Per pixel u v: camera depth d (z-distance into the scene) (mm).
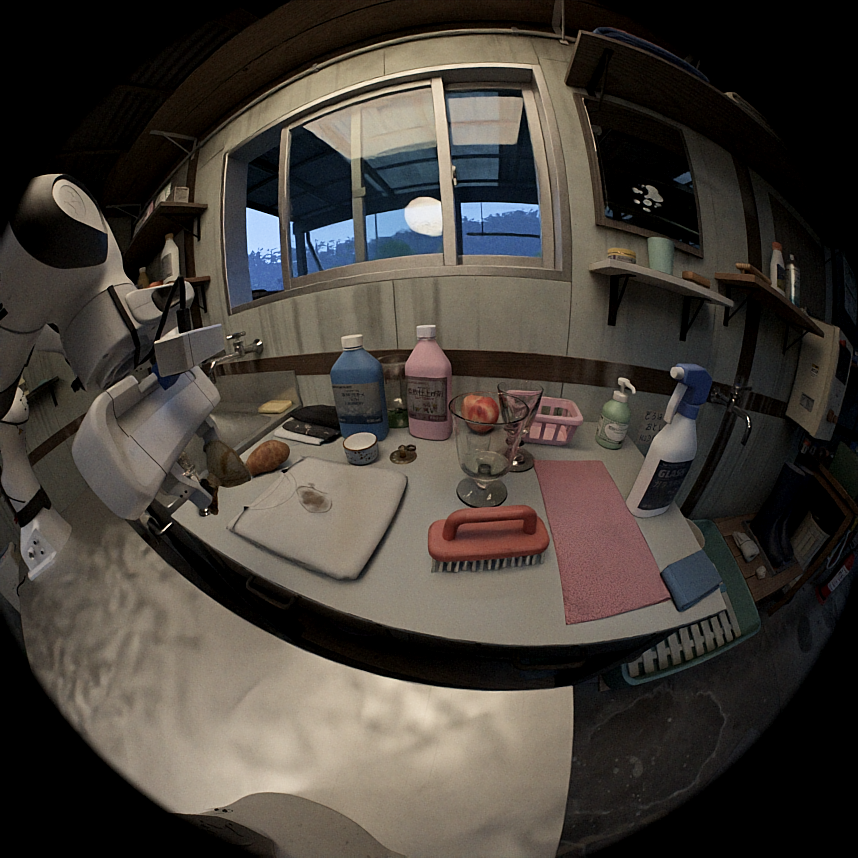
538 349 569
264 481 452
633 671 321
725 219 201
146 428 114
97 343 76
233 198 545
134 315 102
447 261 549
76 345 62
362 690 148
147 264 679
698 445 527
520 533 281
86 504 275
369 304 616
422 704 138
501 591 254
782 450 354
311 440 569
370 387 513
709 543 545
